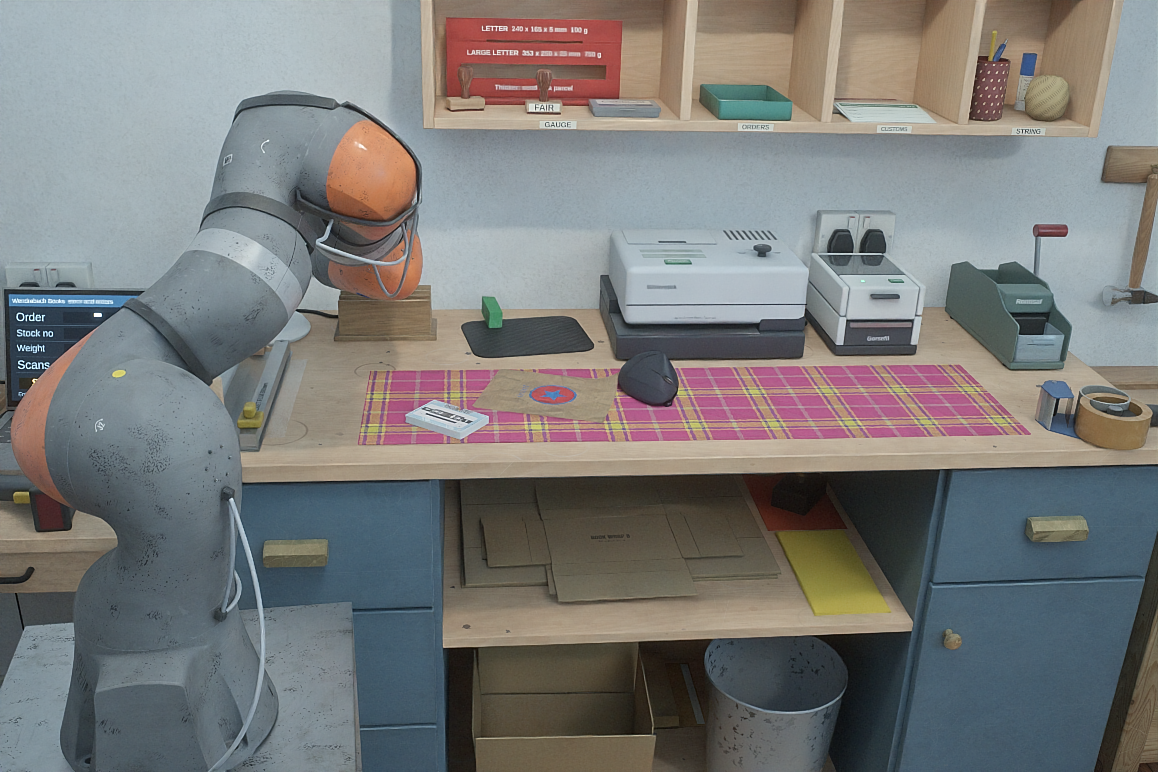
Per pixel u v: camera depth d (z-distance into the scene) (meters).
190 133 2.064
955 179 2.235
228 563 1.243
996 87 1.976
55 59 1.992
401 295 1.771
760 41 2.088
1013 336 1.999
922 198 2.244
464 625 1.835
